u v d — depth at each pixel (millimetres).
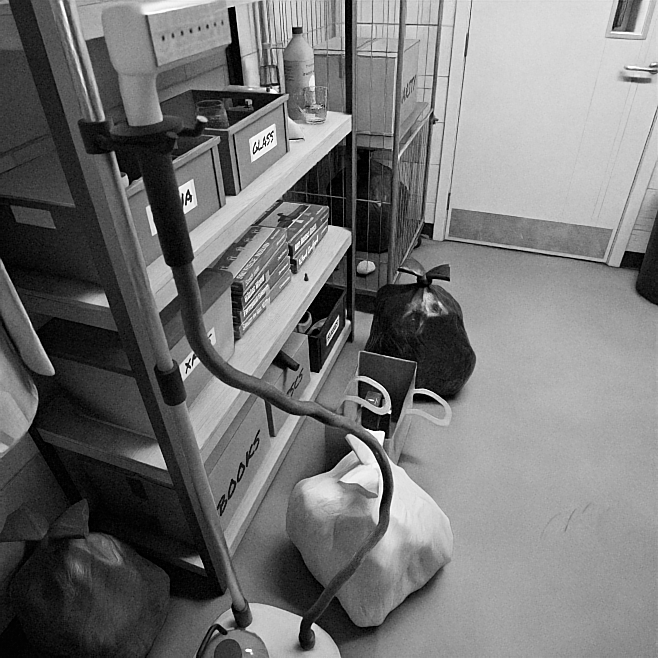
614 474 1695
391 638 1313
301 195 2576
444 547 1332
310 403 829
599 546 1494
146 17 353
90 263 852
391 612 1366
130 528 1452
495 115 2528
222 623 1179
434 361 1859
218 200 1101
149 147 452
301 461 1778
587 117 2391
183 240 537
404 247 2662
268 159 1294
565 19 2191
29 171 963
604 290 2575
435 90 2463
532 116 2472
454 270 2758
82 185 681
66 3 422
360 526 1211
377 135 2084
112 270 762
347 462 1365
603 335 2287
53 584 1086
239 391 1276
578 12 2159
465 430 1870
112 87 1260
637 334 2286
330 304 2157
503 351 2216
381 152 2841
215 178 1072
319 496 1285
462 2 2274
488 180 2733
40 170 986
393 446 1611
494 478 1700
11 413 711
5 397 697
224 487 1381
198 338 619
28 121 1057
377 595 1248
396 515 1221
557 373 2097
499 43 2335
